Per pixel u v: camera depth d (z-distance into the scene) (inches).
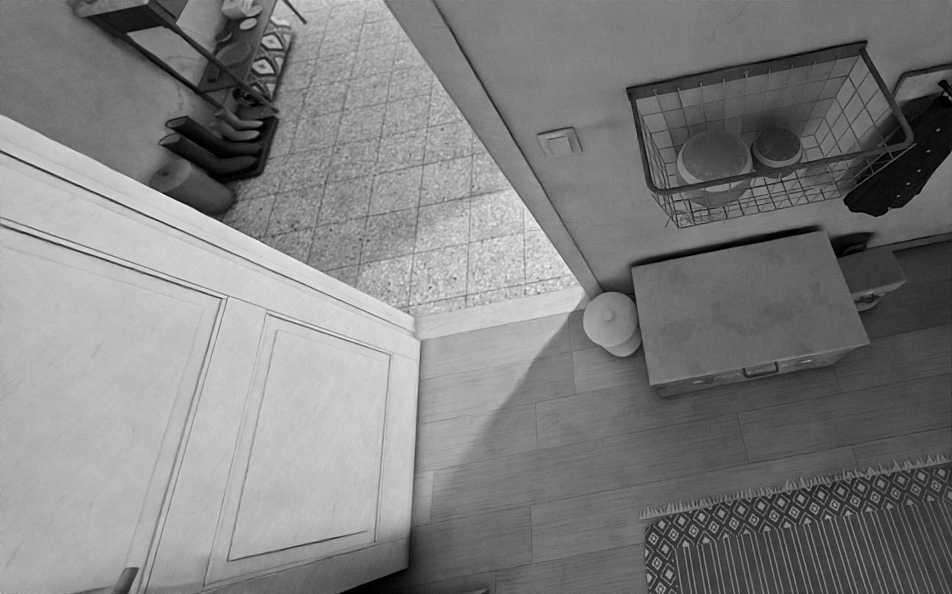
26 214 33.06
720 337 58.50
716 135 36.92
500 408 74.07
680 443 68.86
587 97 36.22
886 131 47.37
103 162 85.45
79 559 31.82
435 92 111.71
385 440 65.79
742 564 60.80
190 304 43.12
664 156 44.83
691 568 61.16
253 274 50.44
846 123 44.99
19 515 29.53
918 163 45.83
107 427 34.96
